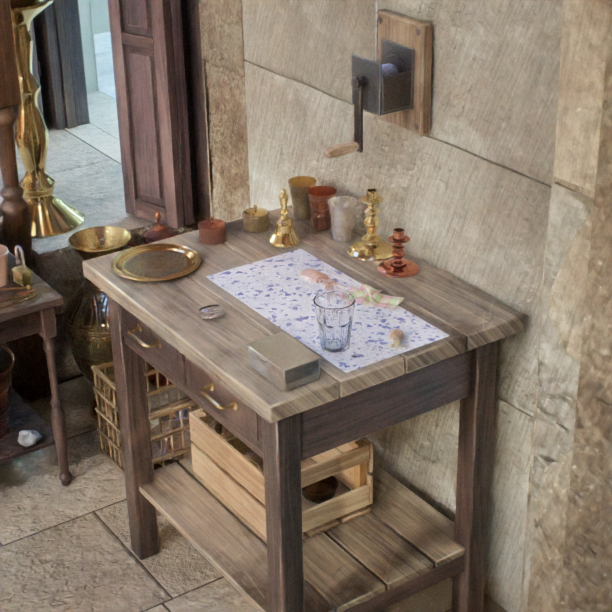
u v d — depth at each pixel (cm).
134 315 298.4
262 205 377.5
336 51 325.4
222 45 372.6
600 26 80.4
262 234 329.9
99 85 584.1
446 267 310.1
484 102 283.0
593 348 88.3
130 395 328.1
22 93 417.0
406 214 318.2
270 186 370.7
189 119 427.8
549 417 94.7
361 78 293.5
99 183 472.7
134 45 411.5
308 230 331.6
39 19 518.2
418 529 320.6
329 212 323.0
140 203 437.2
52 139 518.3
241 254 319.4
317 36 330.6
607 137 82.0
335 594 298.9
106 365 387.6
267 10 347.3
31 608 333.7
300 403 257.4
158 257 317.8
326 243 323.9
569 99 84.3
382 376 267.8
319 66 334.2
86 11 560.6
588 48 81.7
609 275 85.1
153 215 435.4
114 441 388.2
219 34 372.4
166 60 405.2
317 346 275.0
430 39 290.8
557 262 89.5
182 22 414.1
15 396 399.3
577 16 81.8
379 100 293.5
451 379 289.2
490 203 290.0
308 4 330.1
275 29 346.7
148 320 292.3
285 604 282.1
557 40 259.1
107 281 307.0
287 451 265.7
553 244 89.3
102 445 397.9
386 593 302.6
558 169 86.9
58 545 357.5
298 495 272.2
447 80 292.2
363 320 285.4
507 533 318.2
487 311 288.2
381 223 328.3
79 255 426.0
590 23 81.0
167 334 285.4
